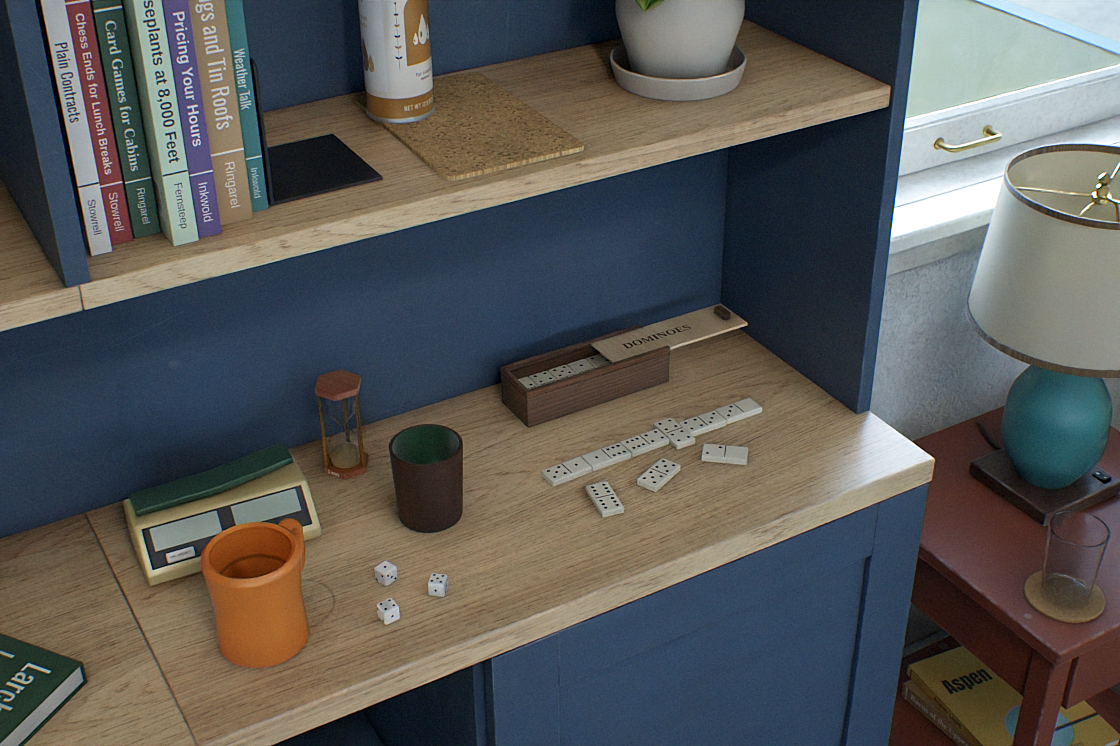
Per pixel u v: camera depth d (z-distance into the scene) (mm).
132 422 1435
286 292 1457
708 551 1400
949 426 2173
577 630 1359
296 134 1306
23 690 1207
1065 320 1684
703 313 1699
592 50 1488
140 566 1382
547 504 1459
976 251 2017
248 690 1239
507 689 1347
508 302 1607
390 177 1224
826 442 1547
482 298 1586
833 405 1608
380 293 1515
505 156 1248
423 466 1372
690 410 1603
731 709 1559
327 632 1301
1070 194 1723
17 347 1337
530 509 1452
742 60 1397
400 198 1188
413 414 1601
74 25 1029
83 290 1069
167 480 1487
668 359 1636
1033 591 1754
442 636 1295
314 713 1232
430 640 1290
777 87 1394
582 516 1442
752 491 1474
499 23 1440
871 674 1654
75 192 1091
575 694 1413
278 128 1318
